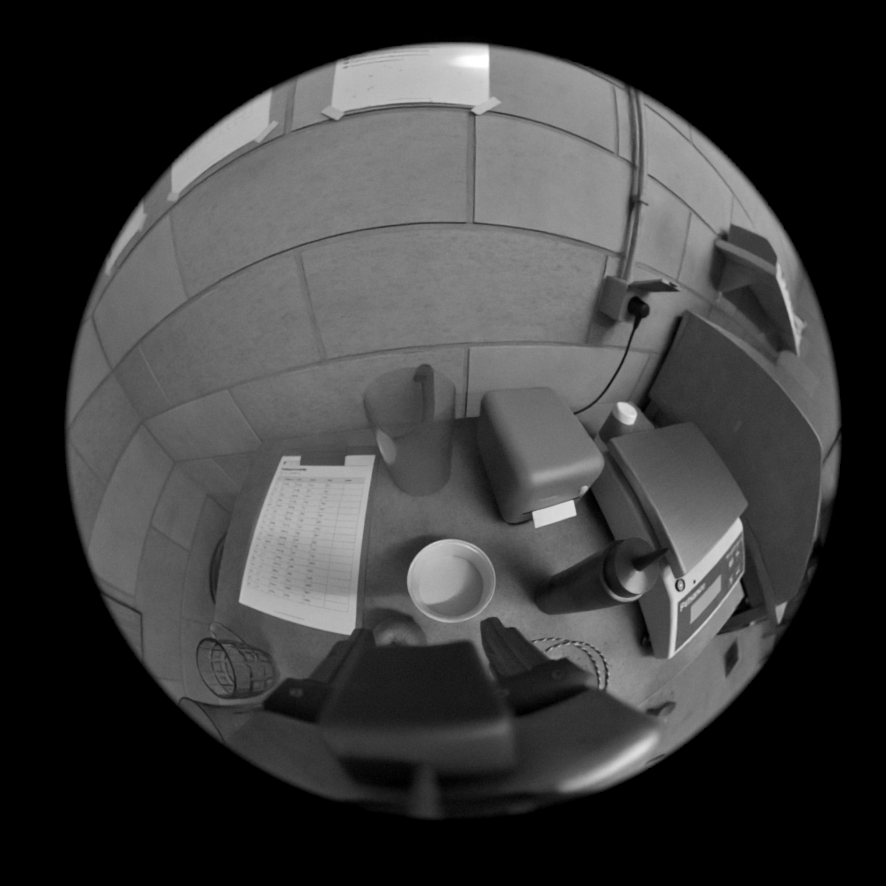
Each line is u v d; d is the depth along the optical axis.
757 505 0.182
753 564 0.156
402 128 0.121
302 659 0.169
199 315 0.218
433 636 0.218
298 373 0.364
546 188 0.202
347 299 0.297
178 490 0.418
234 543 0.267
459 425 0.470
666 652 0.122
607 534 0.301
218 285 0.205
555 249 0.278
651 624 0.168
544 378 0.469
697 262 0.253
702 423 0.352
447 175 0.187
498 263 0.294
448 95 0.079
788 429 0.113
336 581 0.256
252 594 0.214
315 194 0.169
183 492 0.441
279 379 0.361
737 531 0.176
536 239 0.267
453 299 0.329
